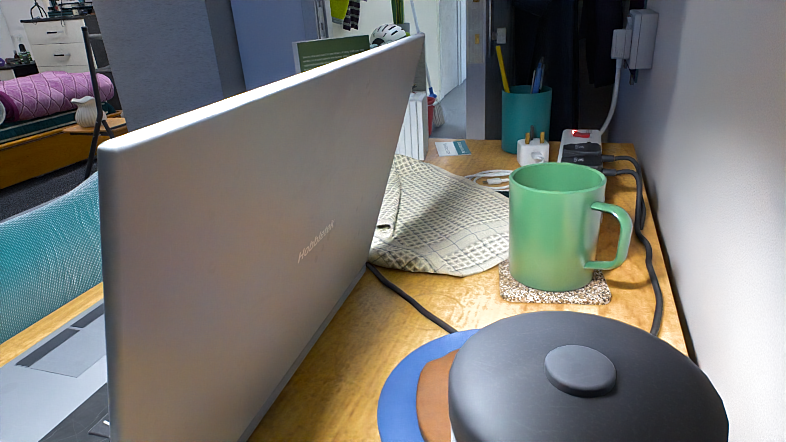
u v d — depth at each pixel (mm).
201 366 225
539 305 452
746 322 312
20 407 354
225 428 285
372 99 331
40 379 380
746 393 303
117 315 155
